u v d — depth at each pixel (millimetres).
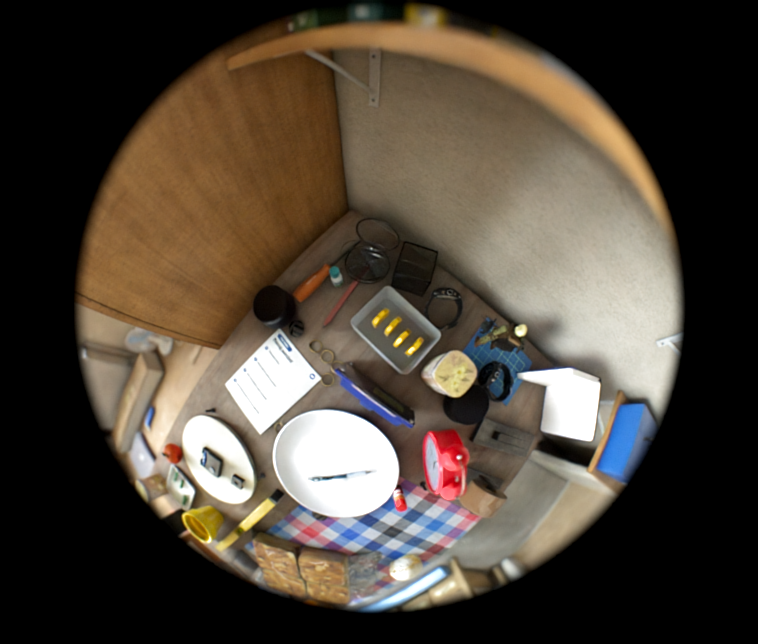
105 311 138
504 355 446
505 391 409
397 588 586
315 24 57
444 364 338
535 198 233
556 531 661
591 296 256
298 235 518
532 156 186
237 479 303
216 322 430
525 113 143
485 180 274
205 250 299
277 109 219
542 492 856
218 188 246
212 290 369
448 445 290
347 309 472
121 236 129
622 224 138
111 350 694
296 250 554
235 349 434
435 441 303
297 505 324
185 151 152
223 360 423
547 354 475
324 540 290
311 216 509
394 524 316
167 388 1010
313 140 332
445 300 485
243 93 153
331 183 478
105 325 623
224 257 352
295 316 464
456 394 323
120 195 99
